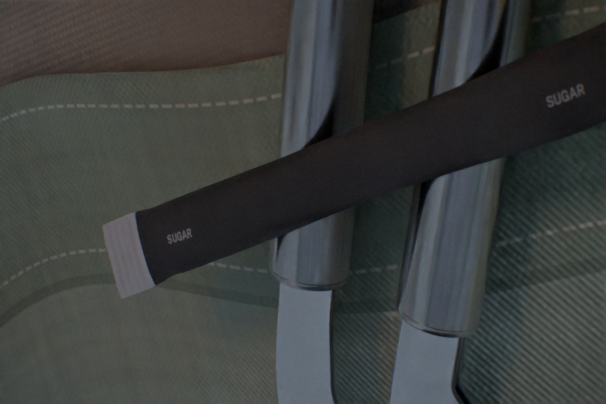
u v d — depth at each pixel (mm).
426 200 176
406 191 197
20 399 266
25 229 252
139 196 231
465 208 173
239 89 212
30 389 263
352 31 181
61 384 257
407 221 198
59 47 239
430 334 184
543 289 187
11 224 254
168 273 198
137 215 199
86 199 239
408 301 180
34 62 244
